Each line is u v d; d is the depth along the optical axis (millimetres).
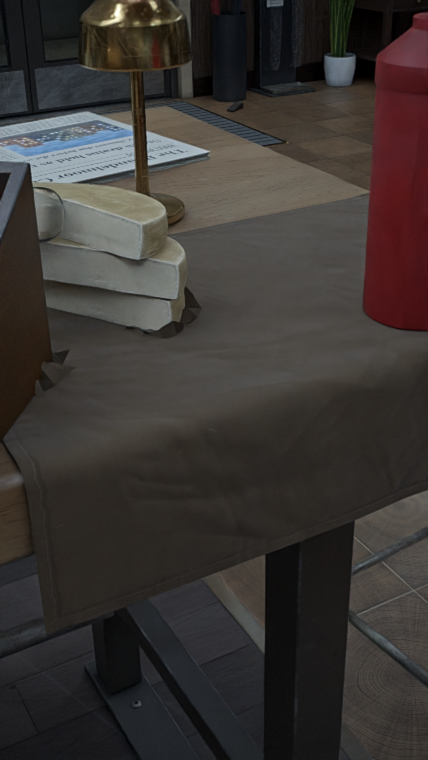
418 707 1551
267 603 918
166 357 654
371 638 1384
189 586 1821
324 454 635
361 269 789
